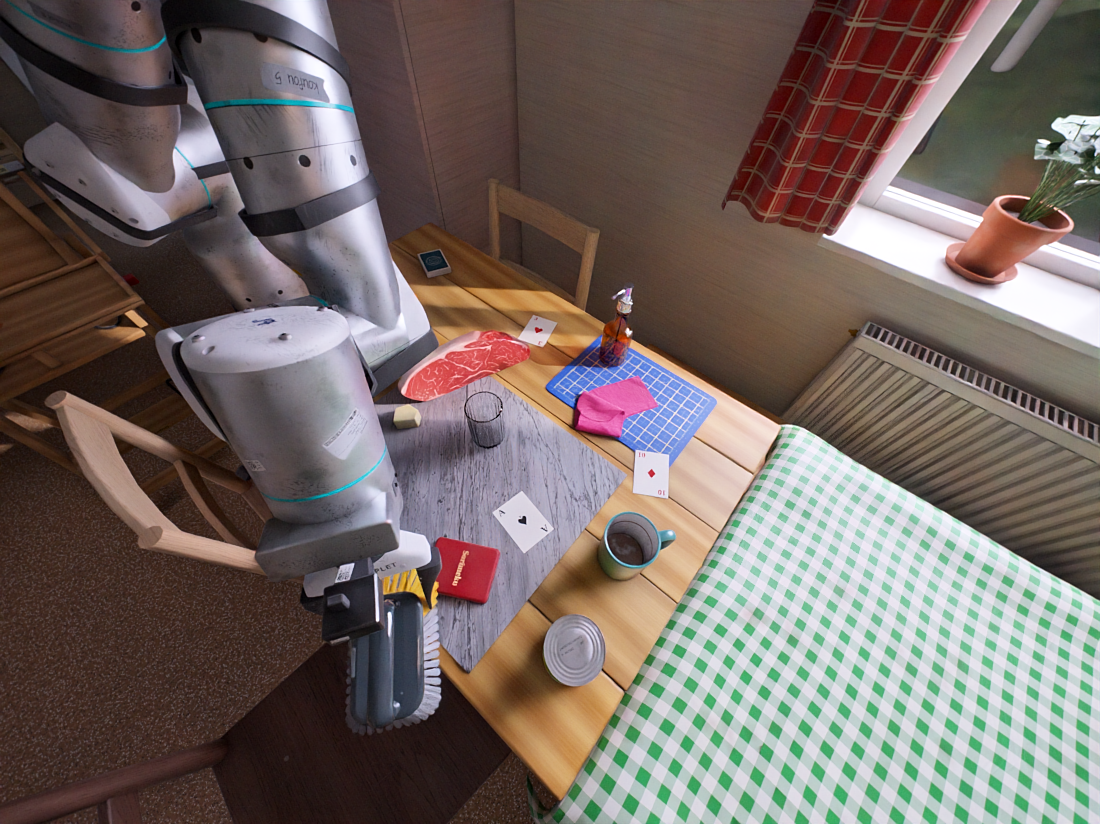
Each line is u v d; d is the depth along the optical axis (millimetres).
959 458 973
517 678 545
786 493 706
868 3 596
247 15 252
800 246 981
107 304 877
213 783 1008
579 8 964
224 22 249
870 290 945
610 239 1334
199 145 493
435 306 952
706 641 569
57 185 438
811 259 984
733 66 847
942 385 894
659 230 1198
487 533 652
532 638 573
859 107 688
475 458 728
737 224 1043
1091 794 506
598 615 594
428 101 1019
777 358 1215
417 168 1153
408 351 417
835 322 1041
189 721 1072
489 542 644
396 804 679
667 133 1013
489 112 1175
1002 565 651
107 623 1189
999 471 938
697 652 560
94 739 1044
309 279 360
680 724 511
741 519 683
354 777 695
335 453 288
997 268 817
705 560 656
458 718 747
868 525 691
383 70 992
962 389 874
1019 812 493
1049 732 539
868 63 645
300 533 300
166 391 1659
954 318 877
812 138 740
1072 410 849
